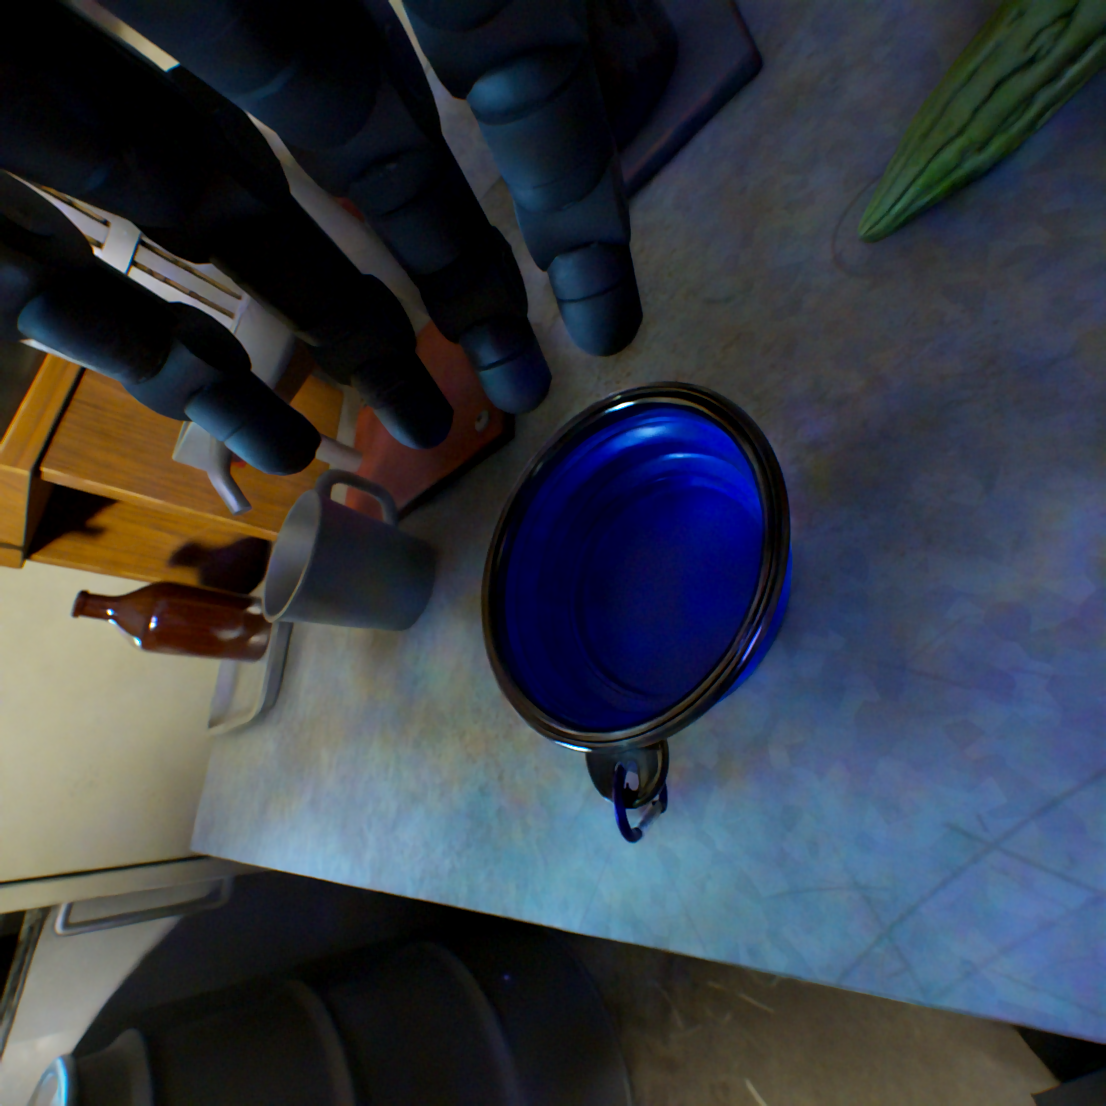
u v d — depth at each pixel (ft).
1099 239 0.438
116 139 0.273
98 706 2.366
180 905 2.475
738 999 2.863
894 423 0.517
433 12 0.254
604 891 0.607
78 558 1.818
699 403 0.501
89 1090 2.060
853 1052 2.454
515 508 0.691
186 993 3.191
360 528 1.001
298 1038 2.489
